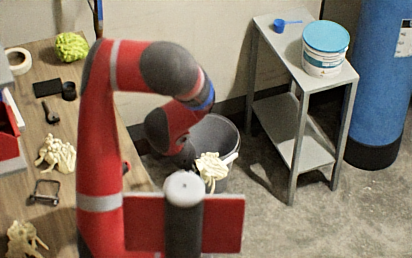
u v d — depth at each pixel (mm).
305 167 3484
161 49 1636
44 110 2613
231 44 3552
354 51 3473
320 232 3463
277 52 3307
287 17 3482
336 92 4039
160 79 1631
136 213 1623
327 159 3524
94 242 1737
